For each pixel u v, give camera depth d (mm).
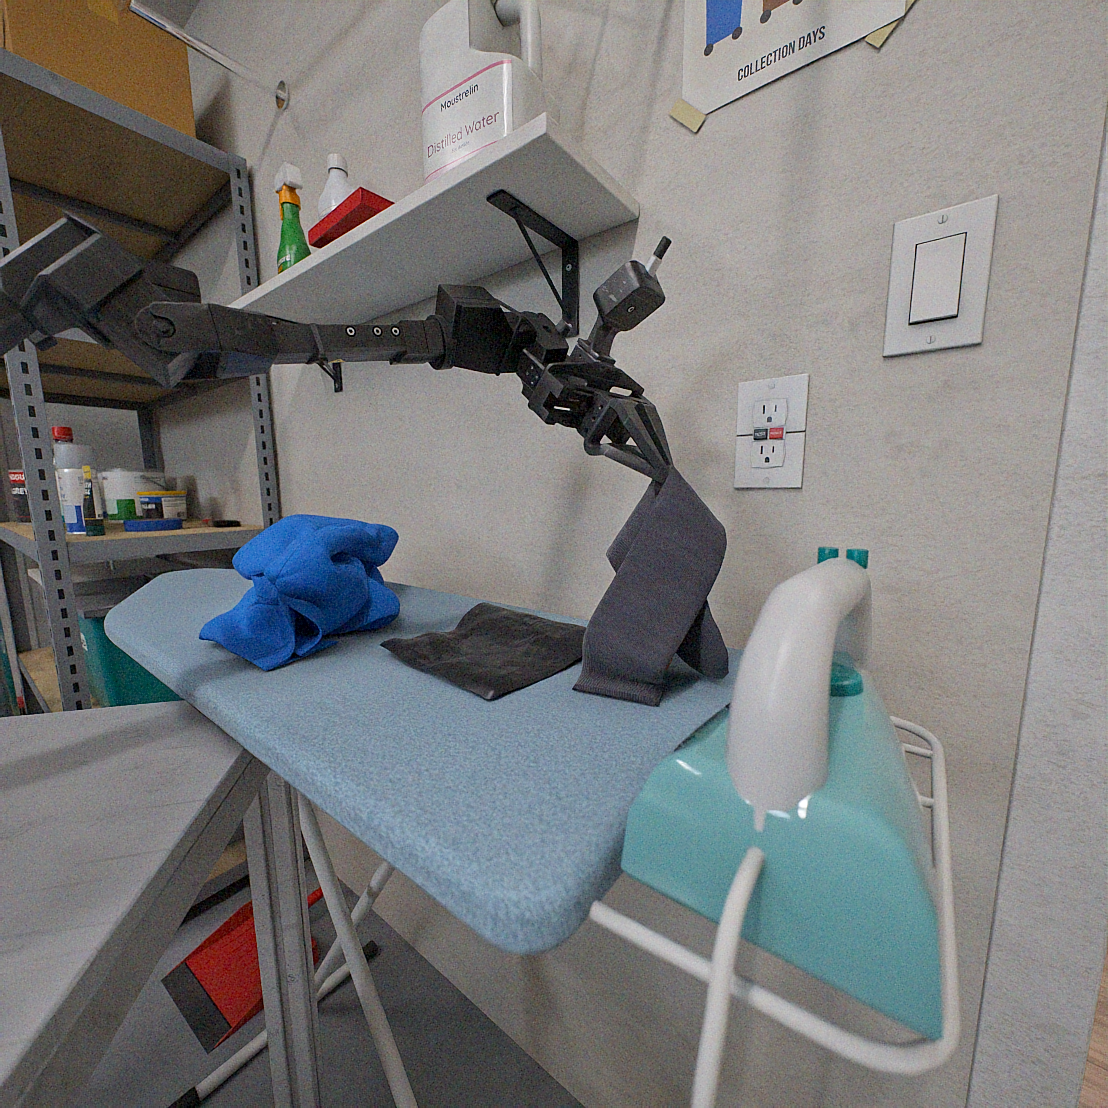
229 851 1270
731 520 552
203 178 1161
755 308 511
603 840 233
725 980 151
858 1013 533
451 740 322
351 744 318
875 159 436
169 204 1266
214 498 1531
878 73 427
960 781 452
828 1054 558
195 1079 863
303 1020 521
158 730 424
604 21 573
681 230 548
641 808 208
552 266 658
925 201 418
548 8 615
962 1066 479
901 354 438
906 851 160
